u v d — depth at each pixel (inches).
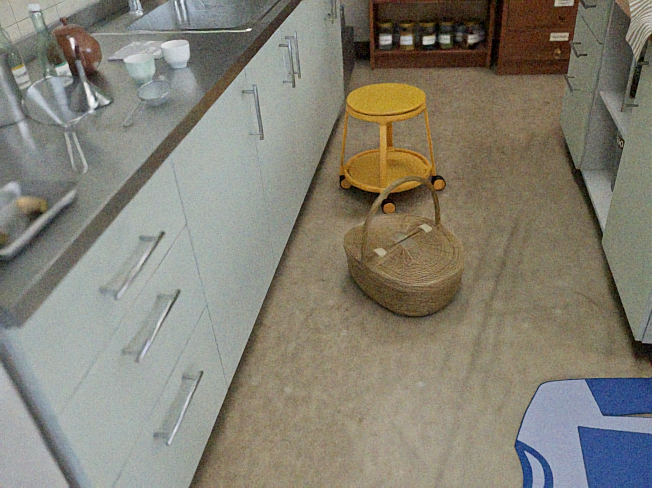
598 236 91.30
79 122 50.62
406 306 77.39
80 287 37.68
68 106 48.82
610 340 73.33
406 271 76.16
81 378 38.19
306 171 99.63
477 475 59.56
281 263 91.48
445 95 142.73
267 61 75.23
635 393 66.14
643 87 68.07
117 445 42.94
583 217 95.84
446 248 79.57
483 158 114.92
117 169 42.64
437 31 160.45
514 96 139.14
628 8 72.35
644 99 67.56
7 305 30.59
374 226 85.43
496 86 145.12
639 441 61.09
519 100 136.98
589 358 71.17
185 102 52.71
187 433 55.25
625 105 69.74
